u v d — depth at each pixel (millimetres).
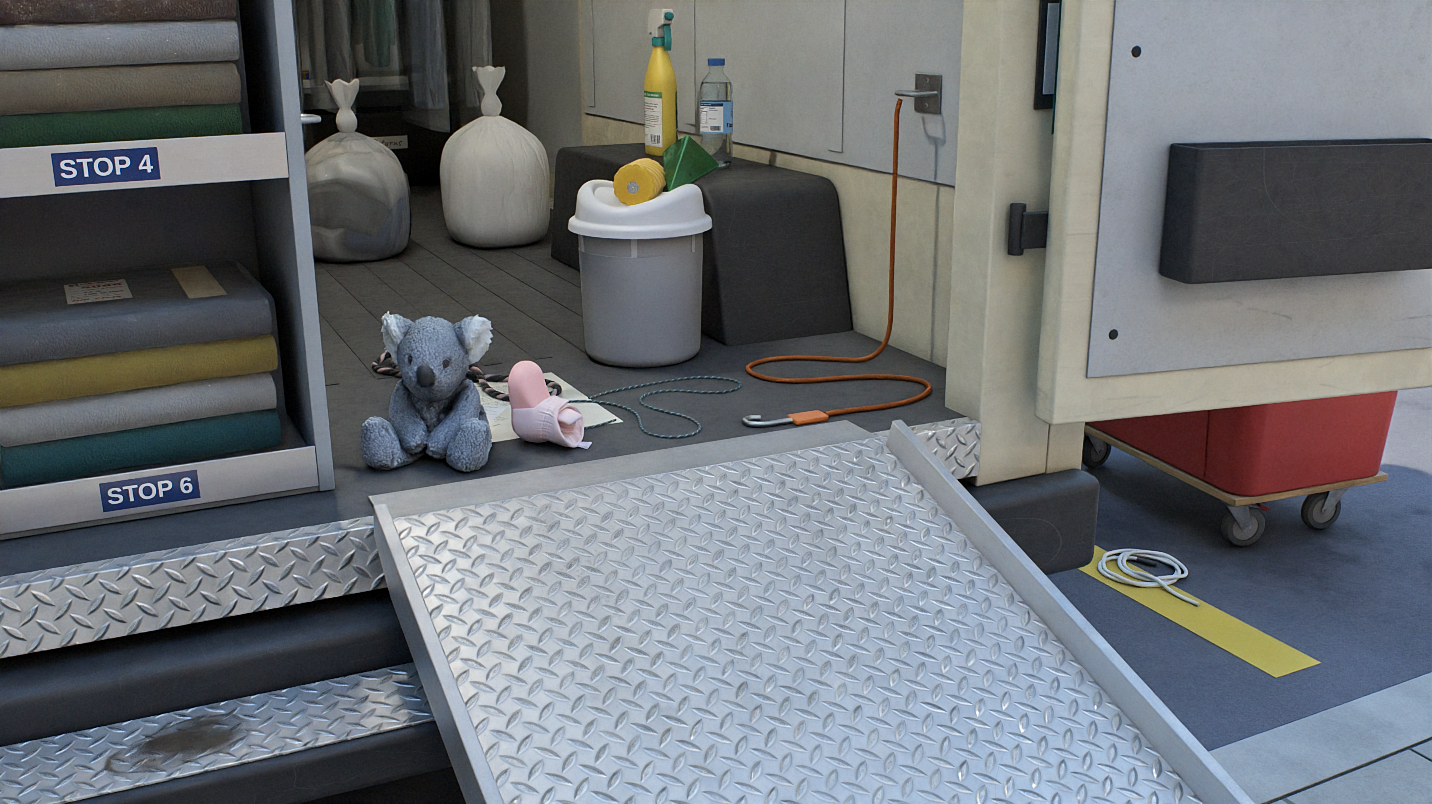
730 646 1417
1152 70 1692
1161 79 1700
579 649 1383
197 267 1763
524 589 1448
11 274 1744
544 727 1287
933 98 2069
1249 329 1853
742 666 1395
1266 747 2096
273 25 1458
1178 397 1857
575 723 1297
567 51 3772
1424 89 1820
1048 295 1785
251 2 1604
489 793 1163
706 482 1656
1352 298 1889
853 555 1575
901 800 1271
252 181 1825
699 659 1395
